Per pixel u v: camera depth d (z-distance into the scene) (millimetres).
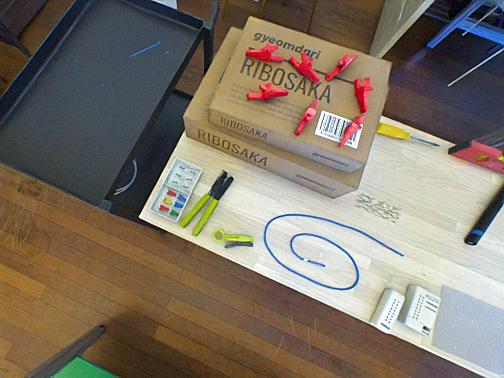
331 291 541
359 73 494
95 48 617
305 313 1218
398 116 1496
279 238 565
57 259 1250
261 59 491
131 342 1169
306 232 570
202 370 1148
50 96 581
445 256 565
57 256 1253
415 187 603
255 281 1248
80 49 615
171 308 1209
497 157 575
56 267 1241
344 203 589
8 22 1450
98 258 1256
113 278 1235
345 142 457
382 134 635
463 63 1602
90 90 588
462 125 1493
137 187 882
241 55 497
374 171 611
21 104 575
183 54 619
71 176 536
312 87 484
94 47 617
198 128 546
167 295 1222
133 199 871
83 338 1003
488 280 555
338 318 1217
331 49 507
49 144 553
